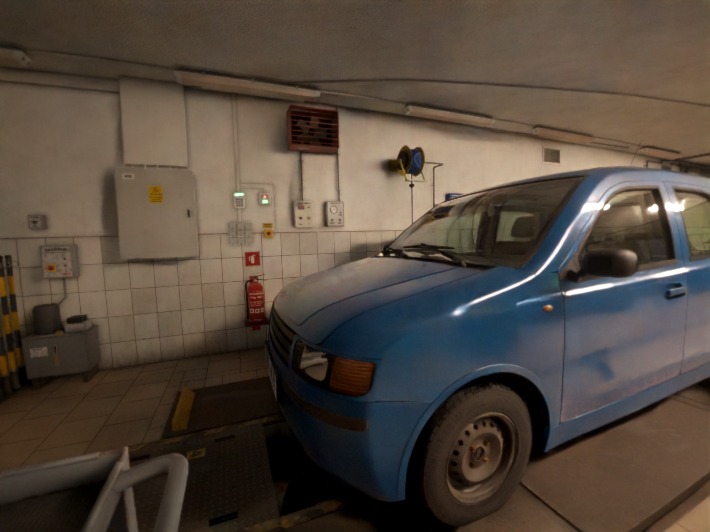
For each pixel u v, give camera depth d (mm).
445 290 1167
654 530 1099
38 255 2521
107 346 2750
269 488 1376
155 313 2880
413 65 2607
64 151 2543
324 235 3455
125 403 2156
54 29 1973
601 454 1504
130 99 2625
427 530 1147
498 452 1203
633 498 1235
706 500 1207
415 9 1949
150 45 2208
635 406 1535
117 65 2434
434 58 2508
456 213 2670
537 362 1200
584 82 2930
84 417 1978
